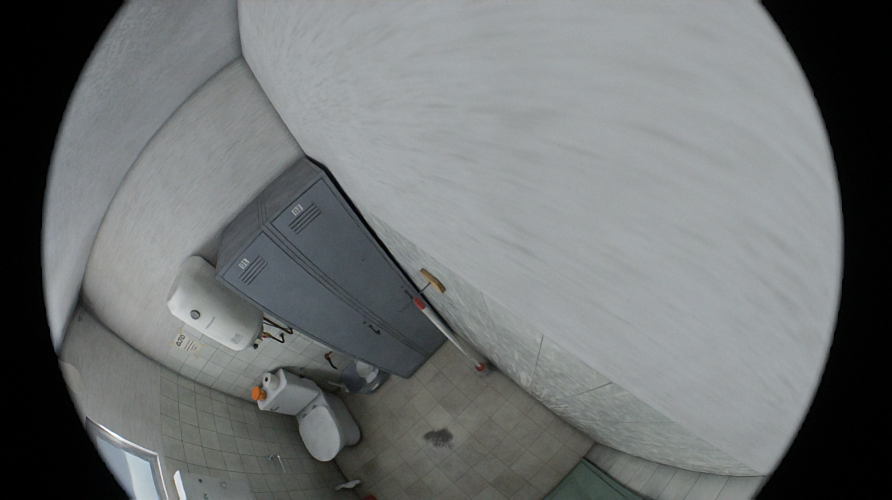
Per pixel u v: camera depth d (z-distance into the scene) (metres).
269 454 1.027
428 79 0.152
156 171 0.527
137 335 0.553
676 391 0.156
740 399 0.066
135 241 0.513
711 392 0.104
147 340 0.618
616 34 0.053
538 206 0.173
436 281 0.725
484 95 0.131
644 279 0.130
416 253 0.680
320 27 0.173
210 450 0.612
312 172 0.822
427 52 0.131
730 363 0.078
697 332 0.104
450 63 0.127
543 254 0.213
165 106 0.374
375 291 1.233
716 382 0.096
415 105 0.188
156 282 0.657
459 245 0.368
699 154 0.057
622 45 0.055
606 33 0.055
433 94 0.162
